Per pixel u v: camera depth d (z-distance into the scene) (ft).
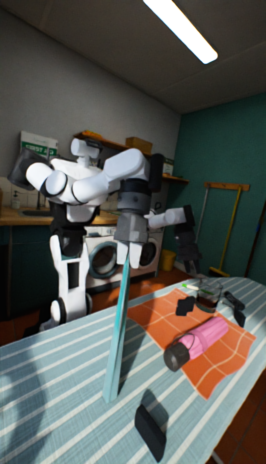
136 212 1.460
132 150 1.451
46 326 3.765
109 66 6.824
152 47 5.617
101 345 1.461
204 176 9.010
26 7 4.870
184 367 1.373
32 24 5.382
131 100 8.017
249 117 7.441
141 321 1.783
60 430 0.938
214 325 1.626
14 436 0.893
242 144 7.647
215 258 8.559
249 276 7.430
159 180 1.466
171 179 9.873
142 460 0.875
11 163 5.902
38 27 5.461
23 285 5.051
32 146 5.823
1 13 5.002
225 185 8.143
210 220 8.759
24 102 5.749
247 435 3.308
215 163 8.568
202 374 1.339
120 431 0.967
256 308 2.298
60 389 1.118
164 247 11.086
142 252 8.888
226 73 6.295
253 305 2.356
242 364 1.469
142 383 1.220
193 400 1.163
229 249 8.057
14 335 4.638
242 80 6.536
